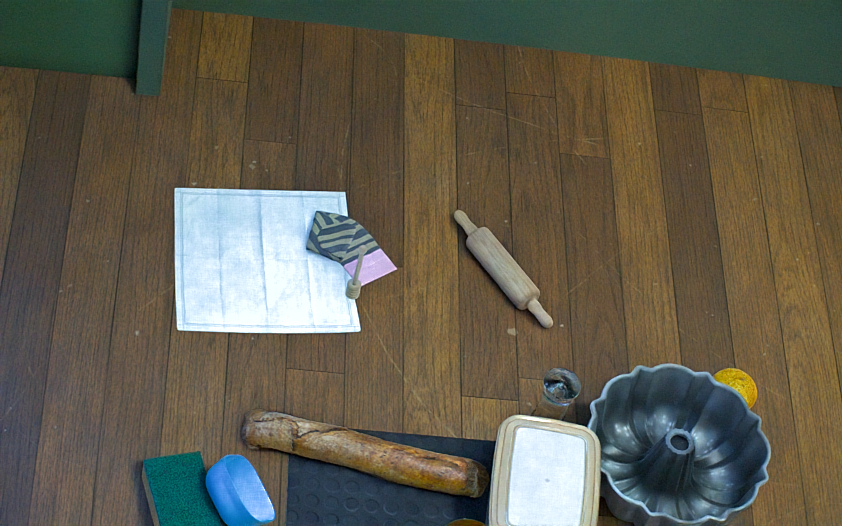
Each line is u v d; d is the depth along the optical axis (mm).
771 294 2867
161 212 2762
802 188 3018
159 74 2861
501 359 2704
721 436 2654
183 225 2753
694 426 2666
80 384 2554
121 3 2784
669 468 2552
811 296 2879
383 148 2914
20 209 2720
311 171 2860
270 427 2514
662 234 2904
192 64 2955
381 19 3053
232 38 3005
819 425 2728
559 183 2932
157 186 2791
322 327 2683
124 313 2639
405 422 2609
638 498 2584
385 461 2517
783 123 3103
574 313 2778
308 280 2730
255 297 2695
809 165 3053
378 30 3071
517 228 2860
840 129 3119
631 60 3131
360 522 2495
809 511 2631
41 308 2619
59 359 2573
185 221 2758
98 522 2427
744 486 2584
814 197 3011
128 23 2817
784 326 2833
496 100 3019
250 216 2785
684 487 2585
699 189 2976
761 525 2603
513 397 2666
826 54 3121
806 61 3135
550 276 2814
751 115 3101
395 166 2895
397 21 3057
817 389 2769
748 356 2785
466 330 2725
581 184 2938
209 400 2575
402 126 2949
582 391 2693
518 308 2751
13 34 2829
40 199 2738
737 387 2699
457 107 2994
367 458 2519
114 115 2862
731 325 2816
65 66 2888
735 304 2843
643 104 3071
